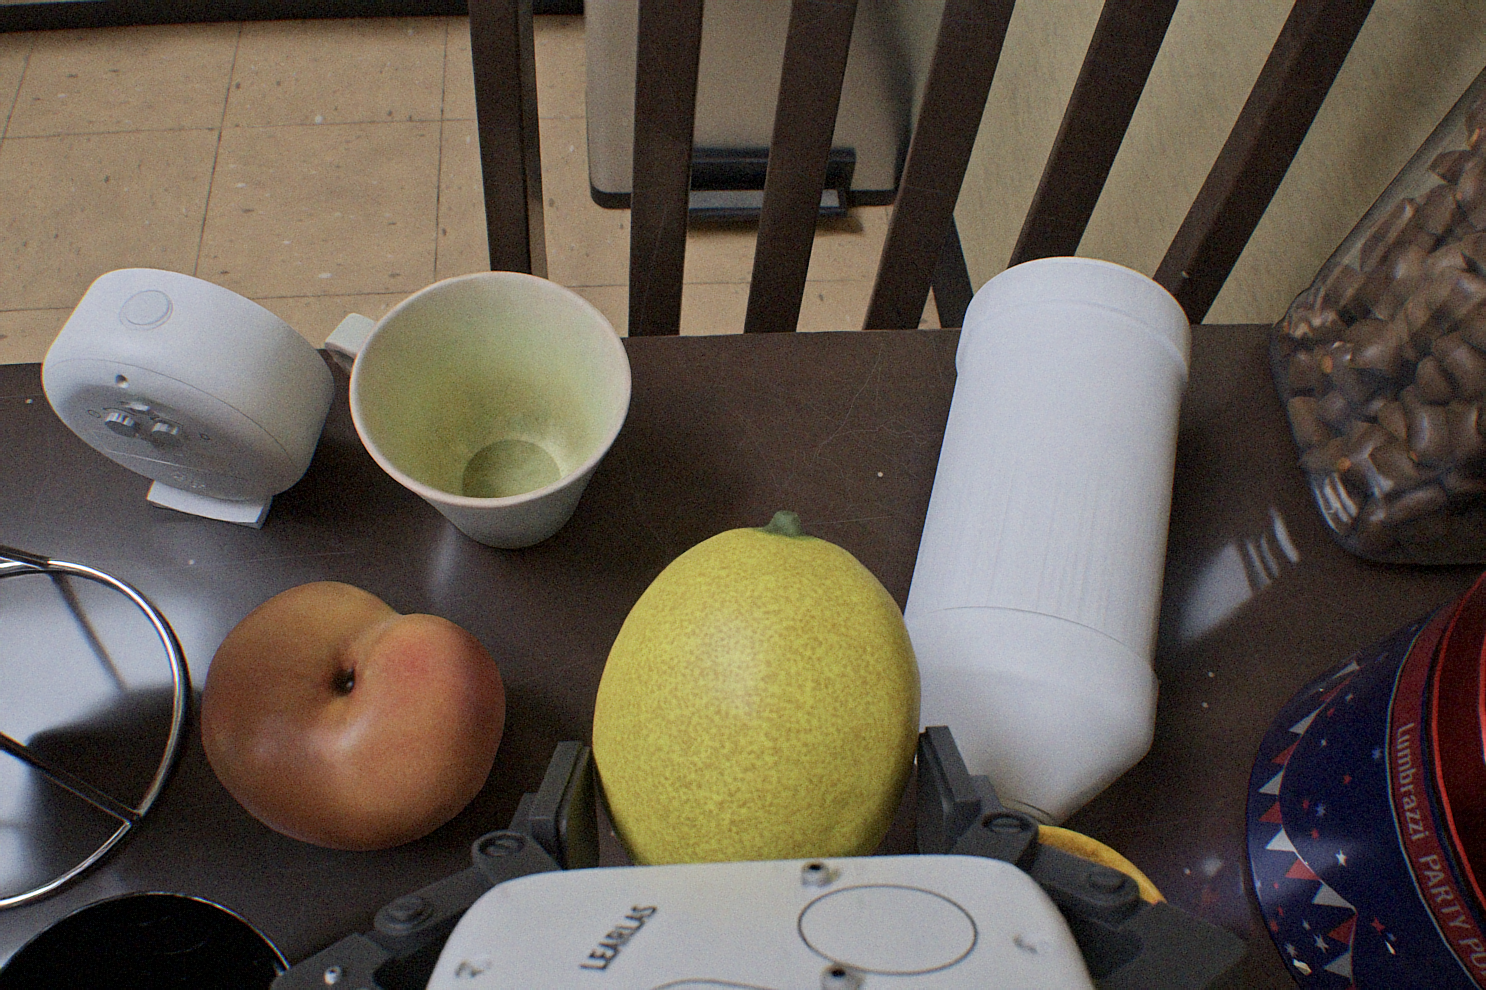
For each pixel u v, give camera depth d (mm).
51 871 346
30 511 402
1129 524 348
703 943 158
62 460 412
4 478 407
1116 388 368
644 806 233
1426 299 375
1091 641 323
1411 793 300
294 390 363
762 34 1232
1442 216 381
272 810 310
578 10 1631
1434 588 444
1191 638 423
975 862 183
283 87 1522
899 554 428
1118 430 361
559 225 1451
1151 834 386
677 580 242
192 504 408
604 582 411
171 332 336
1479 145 346
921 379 466
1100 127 554
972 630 329
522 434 426
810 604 230
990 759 324
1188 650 421
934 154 578
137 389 334
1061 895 195
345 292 1372
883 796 235
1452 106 555
